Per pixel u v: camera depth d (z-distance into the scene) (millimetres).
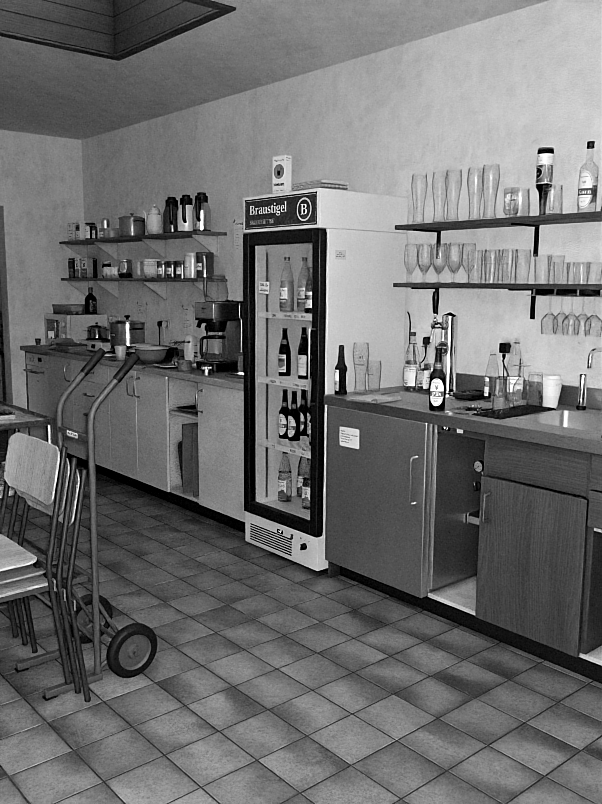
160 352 5212
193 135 5495
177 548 4305
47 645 3151
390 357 4055
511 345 3658
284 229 3833
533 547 2955
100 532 4570
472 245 3788
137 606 3534
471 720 2633
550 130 3422
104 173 6531
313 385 3774
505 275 3662
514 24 3508
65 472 2632
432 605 3475
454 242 3868
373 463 3526
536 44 3436
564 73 3349
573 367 3441
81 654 2694
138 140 6067
